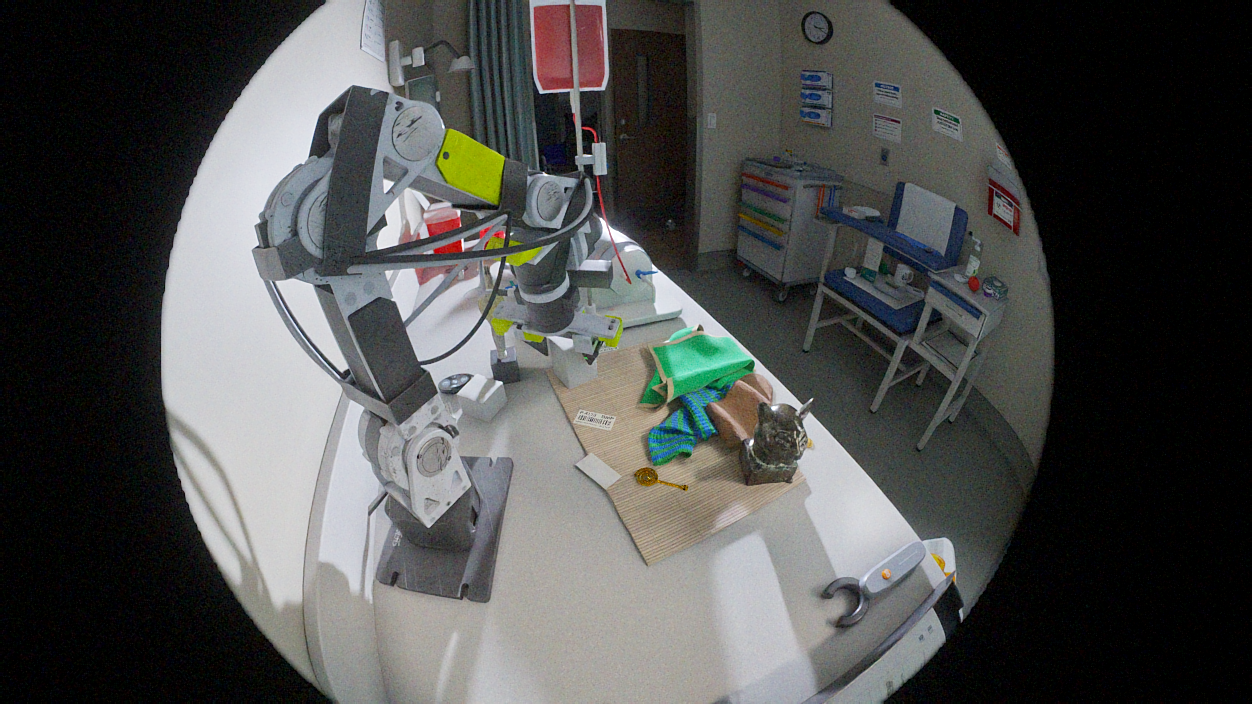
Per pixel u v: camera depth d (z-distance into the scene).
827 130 2.075
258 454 0.203
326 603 0.195
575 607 0.294
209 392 0.151
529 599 0.300
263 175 0.232
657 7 2.780
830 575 0.290
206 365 0.151
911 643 0.181
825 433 0.448
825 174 1.983
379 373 0.230
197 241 0.132
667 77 3.072
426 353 0.641
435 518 0.298
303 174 0.147
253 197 0.219
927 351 1.265
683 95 3.218
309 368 0.328
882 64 1.355
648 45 2.835
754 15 1.899
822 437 0.443
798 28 1.828
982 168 1.008
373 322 0.217
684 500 0.384
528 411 0.514
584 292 0.761
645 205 3.784
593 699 0.218
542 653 0.255
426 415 0.271
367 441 0.268
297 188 0.147
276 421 0.244
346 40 0.369
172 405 0.091
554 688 0.226
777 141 2.564
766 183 2.187
